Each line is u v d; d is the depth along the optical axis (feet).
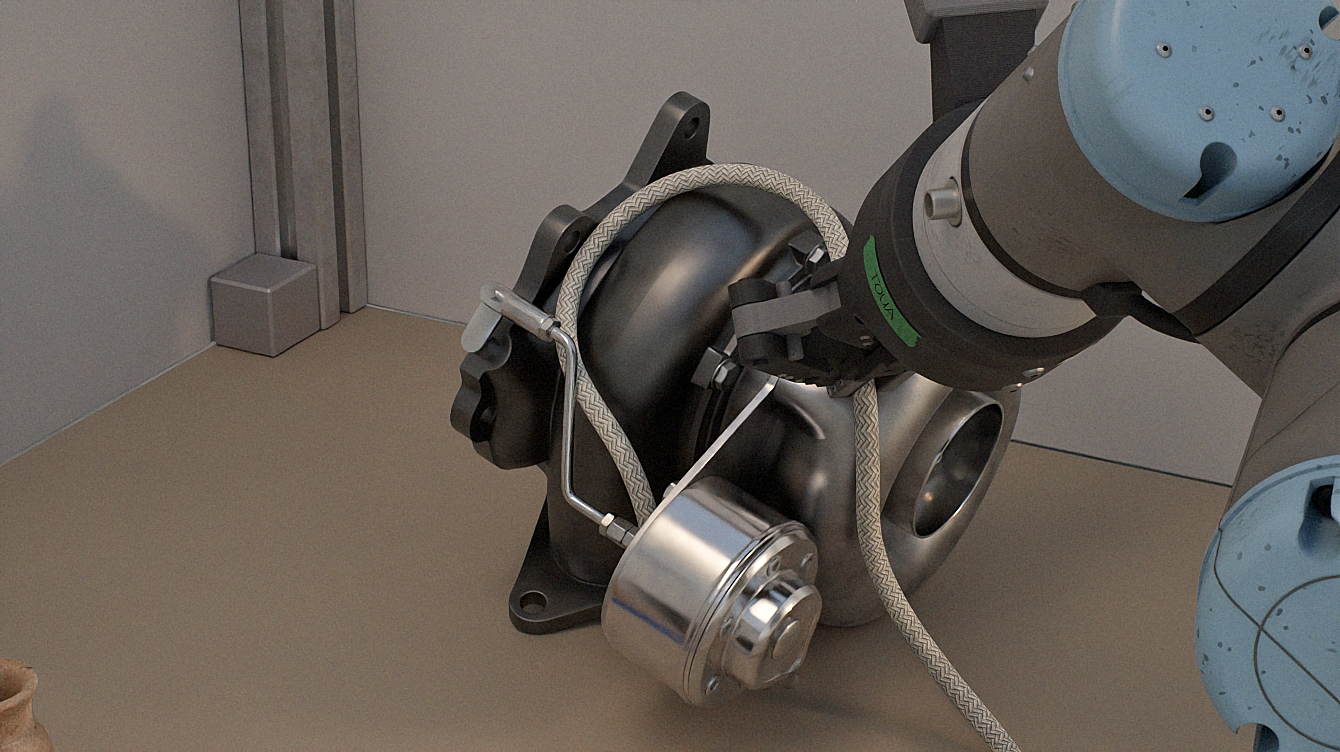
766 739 2.815
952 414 2.880
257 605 3.098
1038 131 1.828
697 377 2.864
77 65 3.456
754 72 3.541
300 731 2.824
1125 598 3.129
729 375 2.858
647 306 2.841
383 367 3.799
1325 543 1.447
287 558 3.215
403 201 3.925
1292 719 1.474
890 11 3.406
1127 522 3.327
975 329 2.128
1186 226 1.785
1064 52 1.768
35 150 3.411
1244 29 1.729
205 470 3.457
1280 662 1.462
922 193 2.114
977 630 3.051
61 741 2.801
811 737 2.819
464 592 3.133
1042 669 2.964
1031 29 2.188
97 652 2.987
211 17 3.715
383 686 2.918
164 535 3.273
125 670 2.948
